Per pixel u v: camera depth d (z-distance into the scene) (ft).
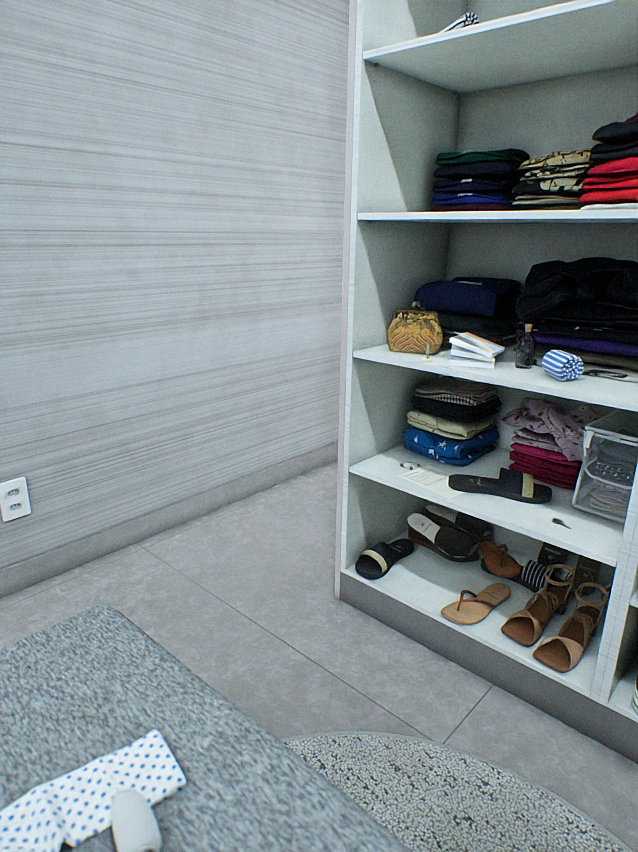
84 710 2.588
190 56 5.958
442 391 5.407
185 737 2.453
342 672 4.822
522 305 4.504
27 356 5.429
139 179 5.850
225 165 6.564
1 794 2.199
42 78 5.001
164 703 2.640
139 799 2.032
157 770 2.260
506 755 4.074
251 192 6.917
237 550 6.637
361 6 4.149
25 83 4.914
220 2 6.070
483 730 4.277
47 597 5.750
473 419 5.290
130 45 5.487
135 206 5.883
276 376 7.924
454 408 5.339
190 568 6.273
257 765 2.328
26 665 2.871
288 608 5.630
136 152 5.764
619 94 4.437
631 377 3.999
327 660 4.954
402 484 4.921
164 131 5.932
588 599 5.201
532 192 4.592
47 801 2.127
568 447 4.569
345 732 4.217
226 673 4.794
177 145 6.074
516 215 3.744
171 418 6.794
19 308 5.281
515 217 3.751
